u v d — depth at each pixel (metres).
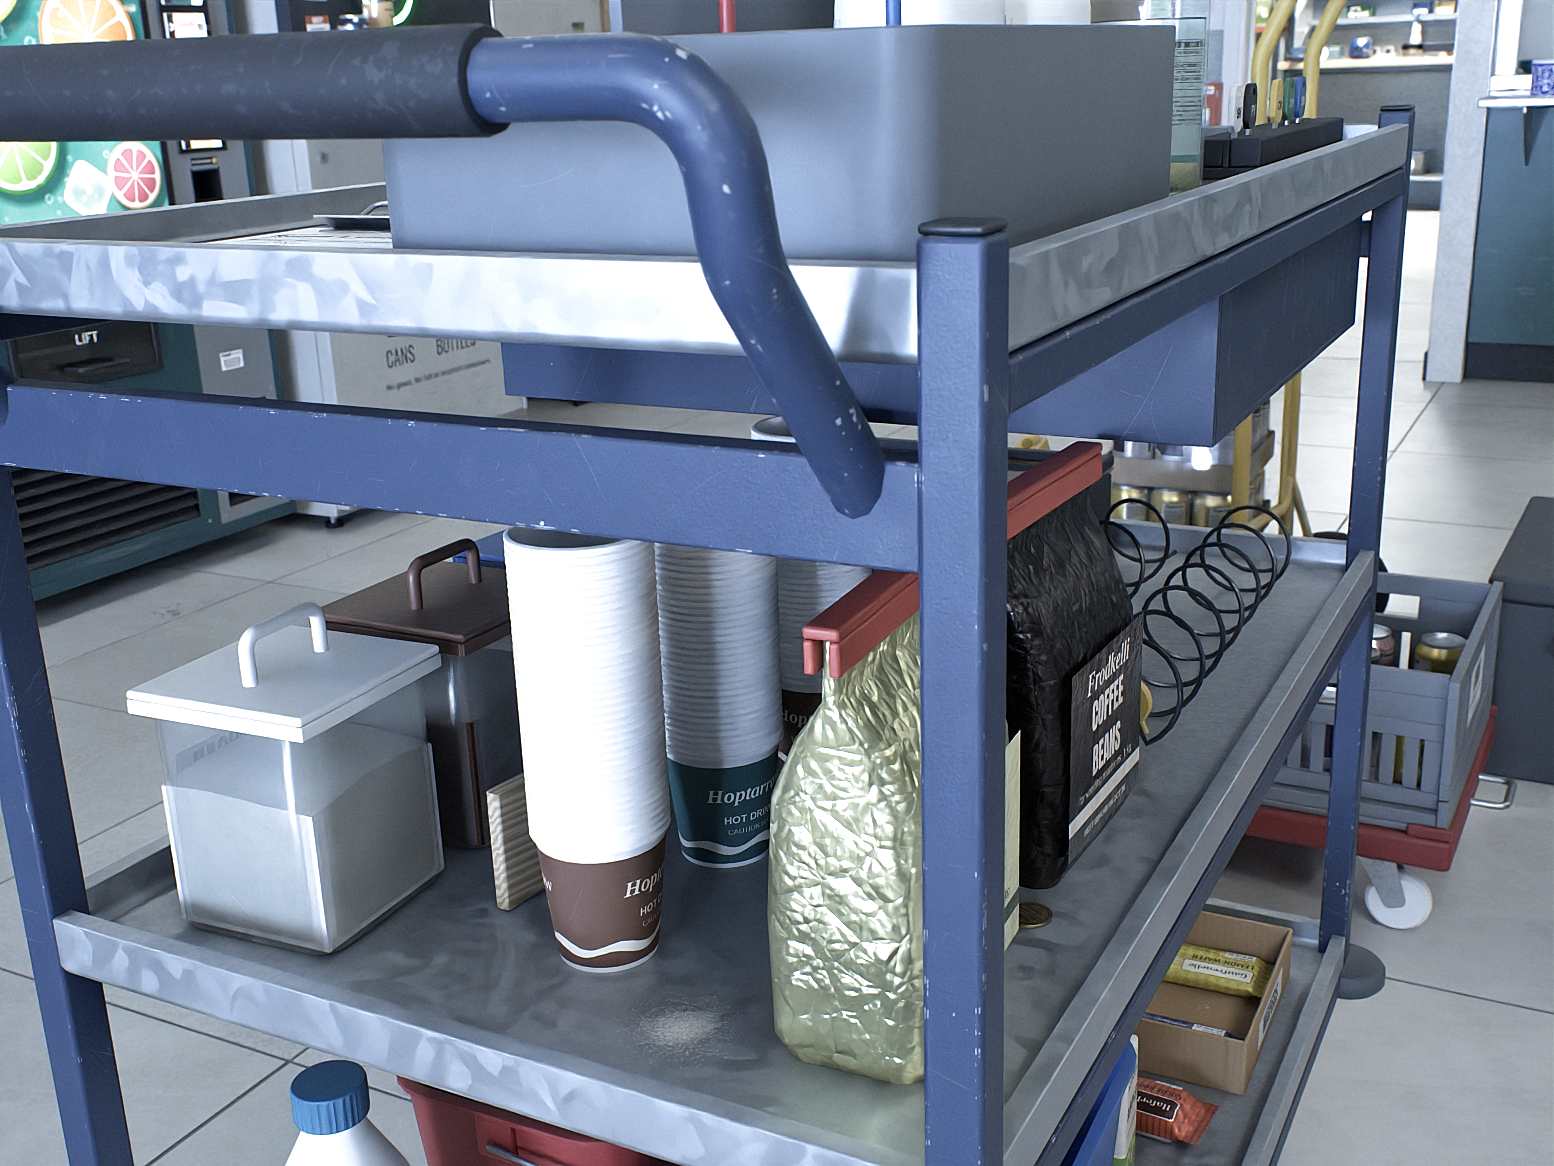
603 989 0.828
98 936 0.859
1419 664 2.140
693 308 0.584
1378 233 1.346
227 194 3.510
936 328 0.541
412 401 3.957
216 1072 1.774
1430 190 10.497
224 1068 1.780
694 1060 0.766
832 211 0.592
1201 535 1.500
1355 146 1.109
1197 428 0.968
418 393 3.973
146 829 2.357
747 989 0.823
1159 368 0.968
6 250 0.743
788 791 0.716
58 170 3.144
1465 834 2.202
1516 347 5.027
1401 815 1.896
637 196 0.627
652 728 0.815
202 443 0.721
